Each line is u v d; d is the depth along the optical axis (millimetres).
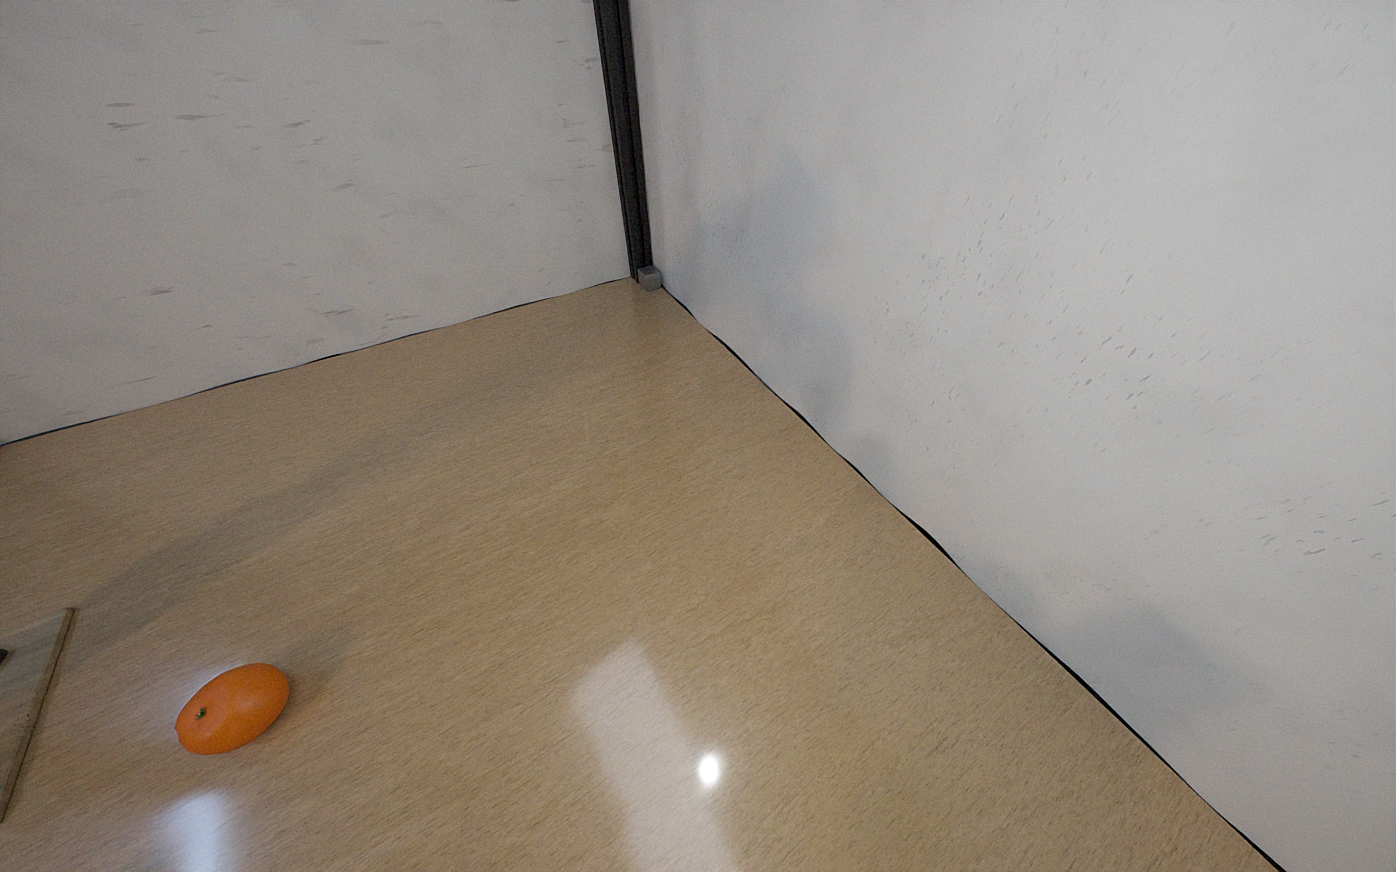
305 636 424
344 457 574
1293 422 232
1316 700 272
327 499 530
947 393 409
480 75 585
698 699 397
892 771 365
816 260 489
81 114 443
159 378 613
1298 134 197
